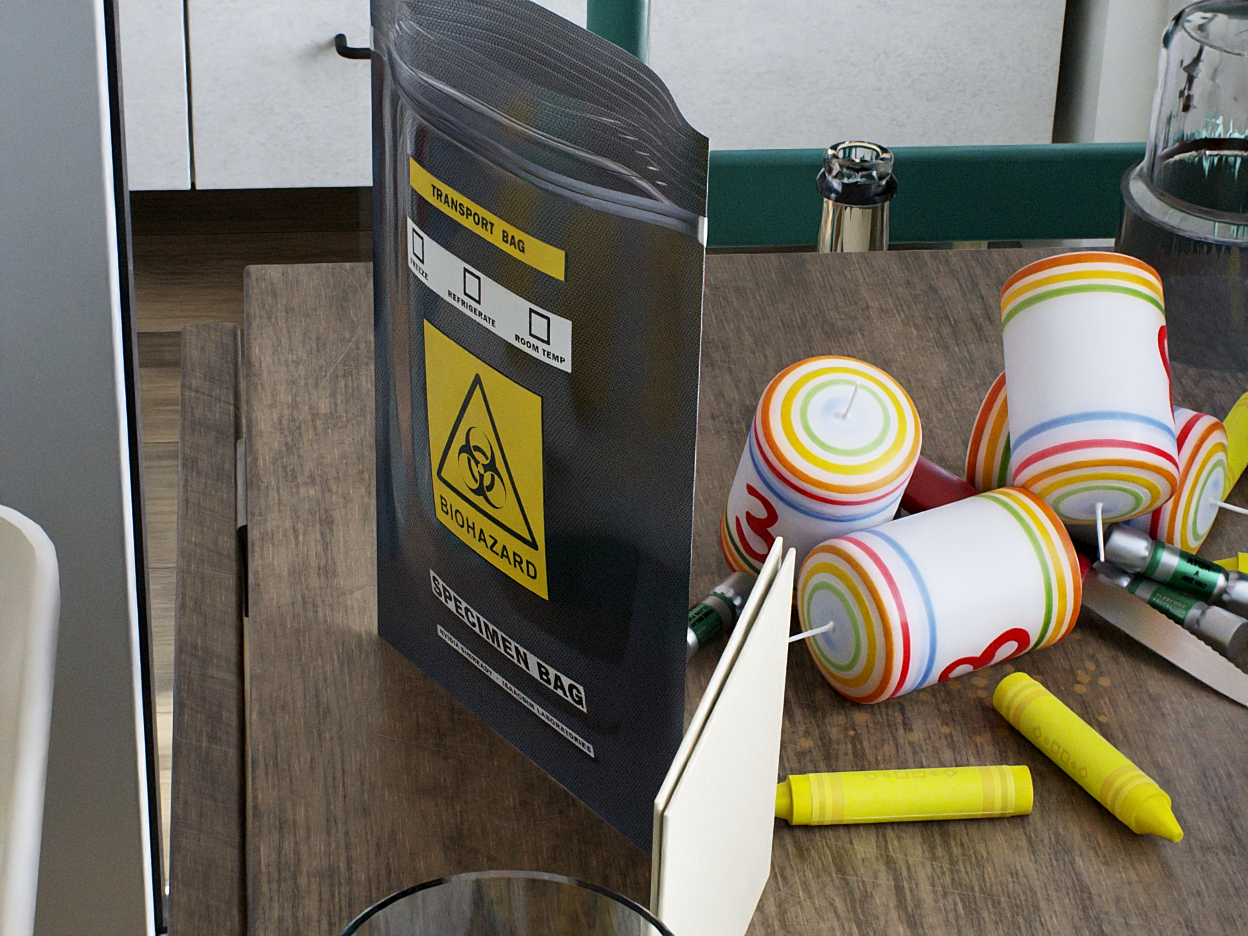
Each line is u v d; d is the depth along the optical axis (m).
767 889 0.873
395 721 0.938
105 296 1.665
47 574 0.989
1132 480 0.960
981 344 1.160
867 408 0.952
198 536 1.073
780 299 1.188
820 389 0.953
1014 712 0.934
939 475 1.024
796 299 1.188
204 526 1.079
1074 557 0.955
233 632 1.022
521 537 0.866
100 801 1.821
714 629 0.972
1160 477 0.963
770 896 0.870
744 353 1.149
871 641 0.929
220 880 0.909
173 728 0.977
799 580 0.959
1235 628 0.974
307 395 1.112
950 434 1.101
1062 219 1.503
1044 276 0.982
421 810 0.900
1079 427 0.958
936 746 0.935
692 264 0.787
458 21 0.863
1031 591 0.947
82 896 1.853
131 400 1.718
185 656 1.009
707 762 0.756
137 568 1.769
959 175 1.489
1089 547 1.037
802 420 0.946
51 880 1.845
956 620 0.935
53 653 0.968
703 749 0.748
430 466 0.899
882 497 0.948
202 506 1.091
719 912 0.809
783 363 1.143
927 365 1.145
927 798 0.894
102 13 1.601
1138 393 0.964
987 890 0.875
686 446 0.812
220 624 1.026
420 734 0.933
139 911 1.861
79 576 1.747
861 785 0.893
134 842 1.837
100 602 1.756
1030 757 0.932
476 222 0.834
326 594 0.998
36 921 1.859
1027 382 0.975
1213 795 0.918
